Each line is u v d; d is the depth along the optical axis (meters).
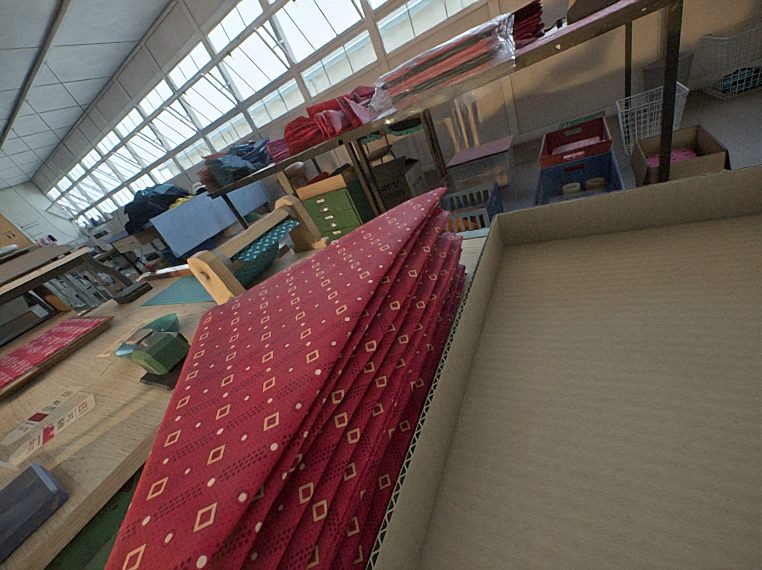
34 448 0.370
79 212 9.207
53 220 9.585
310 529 0.129
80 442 0.340
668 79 1.173
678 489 0.139
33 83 4.323
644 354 0.193
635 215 0.284
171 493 0.115
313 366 0.145
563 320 0.238
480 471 0.175
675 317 0.204
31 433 0.407
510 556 0.142
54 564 0.256
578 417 0.178
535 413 0.189
